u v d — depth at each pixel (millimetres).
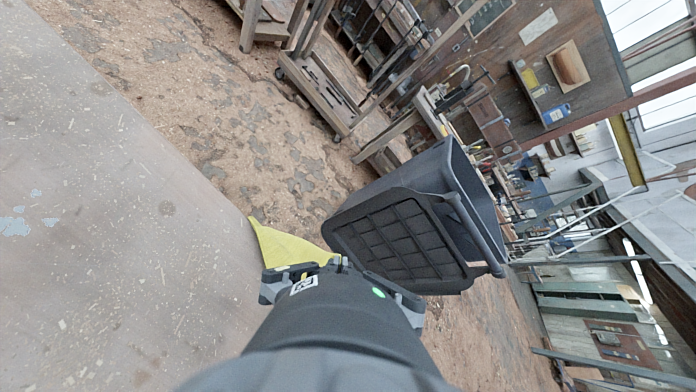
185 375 157
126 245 165
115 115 194
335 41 2745
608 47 1847
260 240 233
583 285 4829
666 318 3899
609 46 1840
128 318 150
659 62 3089
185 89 1013
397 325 51
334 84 1769
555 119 2281
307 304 56
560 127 2401
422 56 1076
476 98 2324
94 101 186
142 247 171
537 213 5645
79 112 176
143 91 874
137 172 189
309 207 1259
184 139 917
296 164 1328
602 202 4125
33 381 113
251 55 1434
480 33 2068
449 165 624
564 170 4664
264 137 1239
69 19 784
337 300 56
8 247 126
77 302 136
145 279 165
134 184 184
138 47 932
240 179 1029
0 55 155
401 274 934
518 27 2079
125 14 950
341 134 1560
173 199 201
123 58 868
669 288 3120
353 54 3001
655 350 4797
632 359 3708
